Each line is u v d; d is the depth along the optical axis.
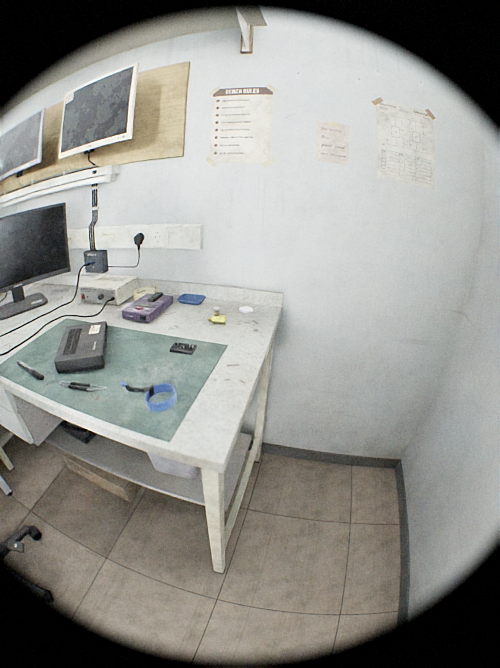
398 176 0.763
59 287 1.207
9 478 1.034
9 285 0.894
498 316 0.644
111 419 0.516
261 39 0.621
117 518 1.012
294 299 1.054
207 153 0.886
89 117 0.731
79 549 0.827
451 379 0.930
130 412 0.539
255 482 1.262
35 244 0.928
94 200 1.046
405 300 0.945
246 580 0.817
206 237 1.030
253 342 0.811
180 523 1.039
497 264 0.647
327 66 0.633
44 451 1.259
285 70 0.677
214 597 0.742
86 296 1.017
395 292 0.944
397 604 0.625
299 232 0.944
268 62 0.671
